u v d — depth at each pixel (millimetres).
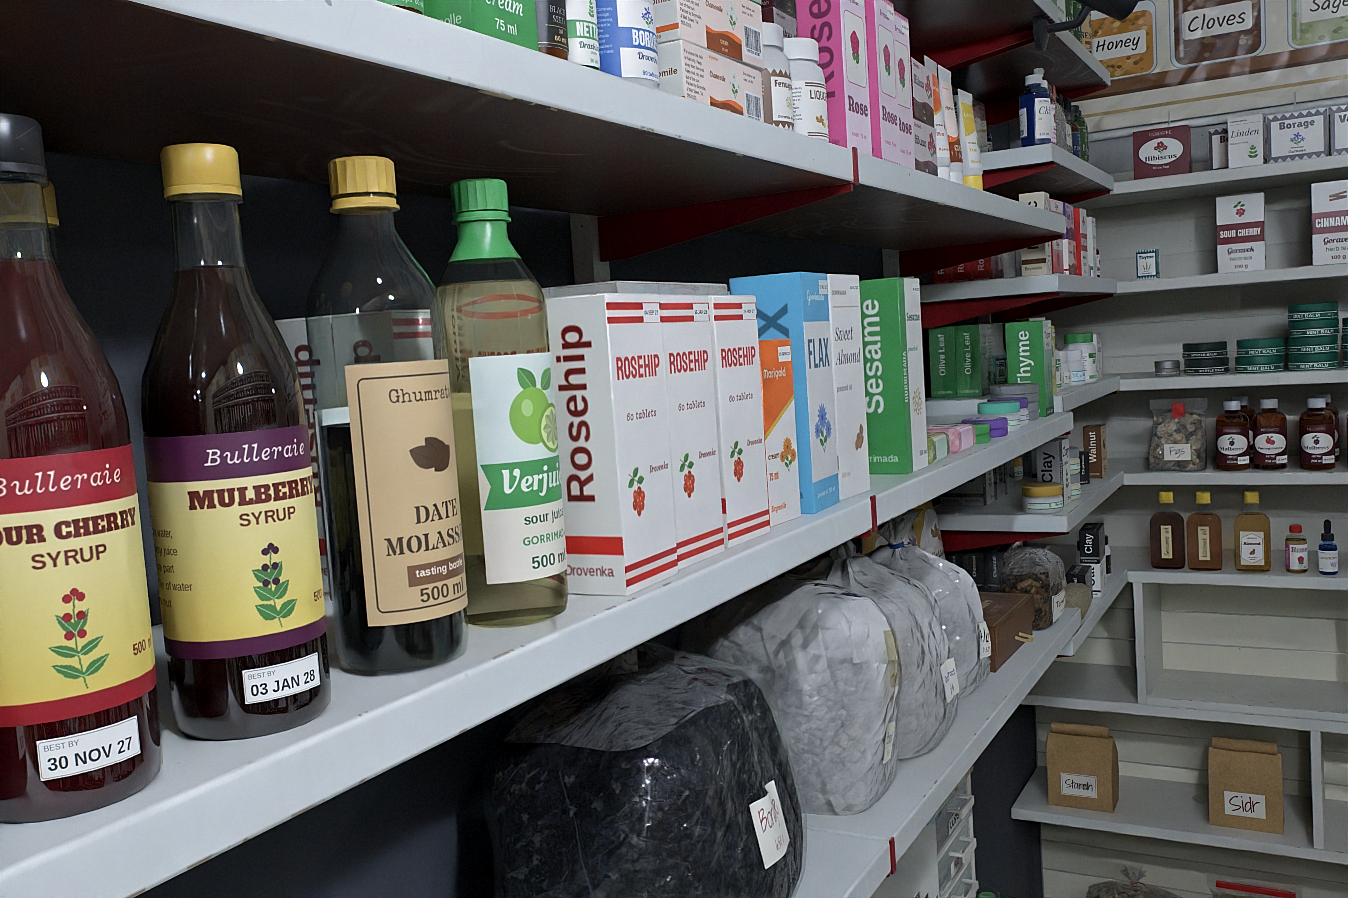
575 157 822
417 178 870
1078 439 2843
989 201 1483
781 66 983
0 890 378
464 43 587
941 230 1662
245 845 834
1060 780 2706
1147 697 2553
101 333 743
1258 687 2623
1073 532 2872
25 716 411
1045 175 2110
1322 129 2307
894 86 1205
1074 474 2139
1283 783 2710
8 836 408
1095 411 2818
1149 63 2677
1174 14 2641
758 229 1456
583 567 739
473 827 1051
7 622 408
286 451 499
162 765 470
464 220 657
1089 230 2334
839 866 1070
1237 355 2445
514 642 631
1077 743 2702
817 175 1000
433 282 1017
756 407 914
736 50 910
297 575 503
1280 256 2599
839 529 1017
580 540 738
